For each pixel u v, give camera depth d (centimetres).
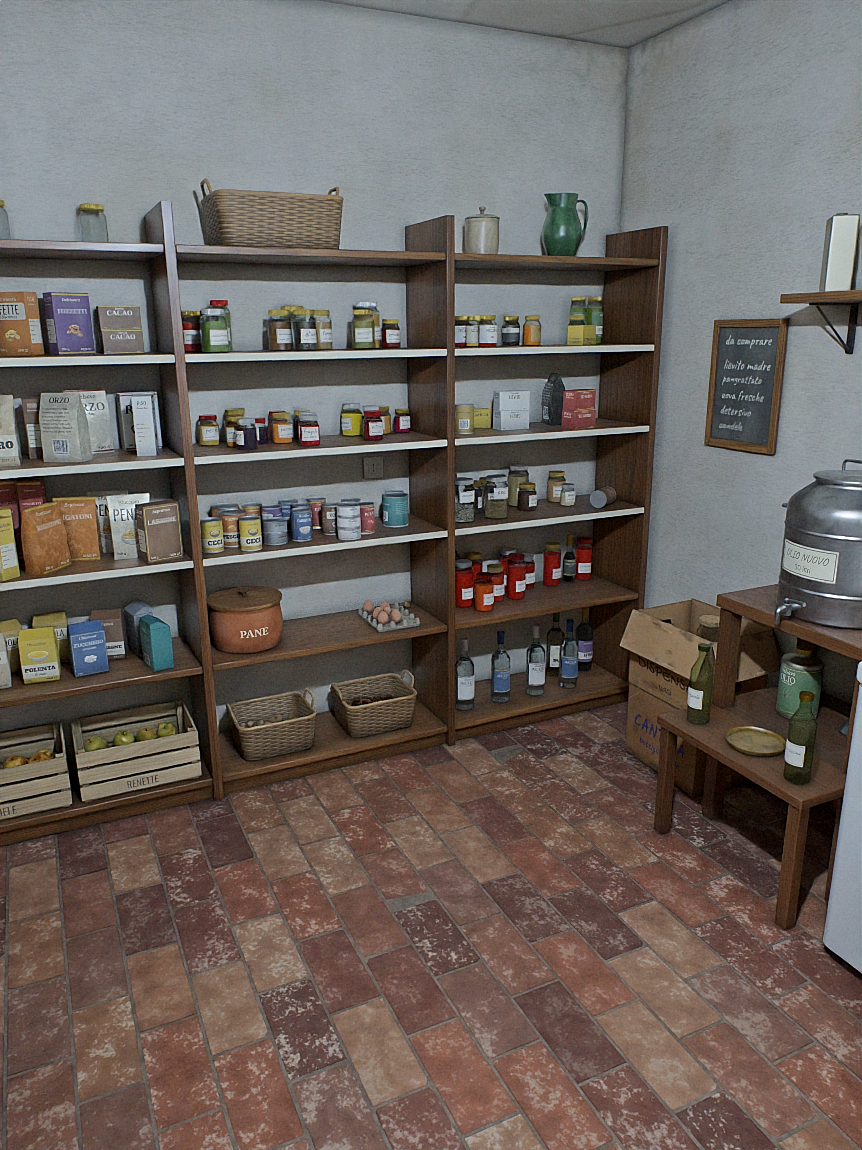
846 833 213.4
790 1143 175.0
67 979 221.7
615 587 374.4
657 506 358.5
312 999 214.0
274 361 310.1
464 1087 188.7
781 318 286.1
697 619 331.8
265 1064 195.2
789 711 268.6
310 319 285.6
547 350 316.8
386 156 308.9
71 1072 193.6
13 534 259.5
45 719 307.1
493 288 340.0
